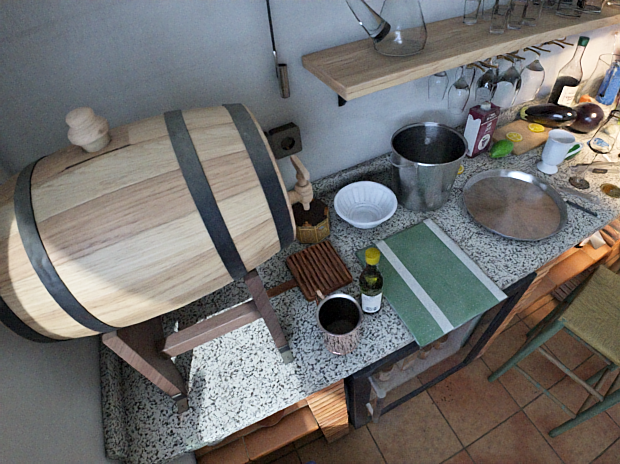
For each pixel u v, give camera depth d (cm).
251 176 44.9
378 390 76.6
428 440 132.6
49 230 37.7
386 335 73.4
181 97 70.2
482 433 131.5
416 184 89.5
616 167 101.0
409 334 73.0
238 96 75.6
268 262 91.0
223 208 43.5
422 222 93.2
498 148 107.0
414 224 94.4
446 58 66.5
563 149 94.6
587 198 93.2
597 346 89.7
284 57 74.1
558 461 119.6
